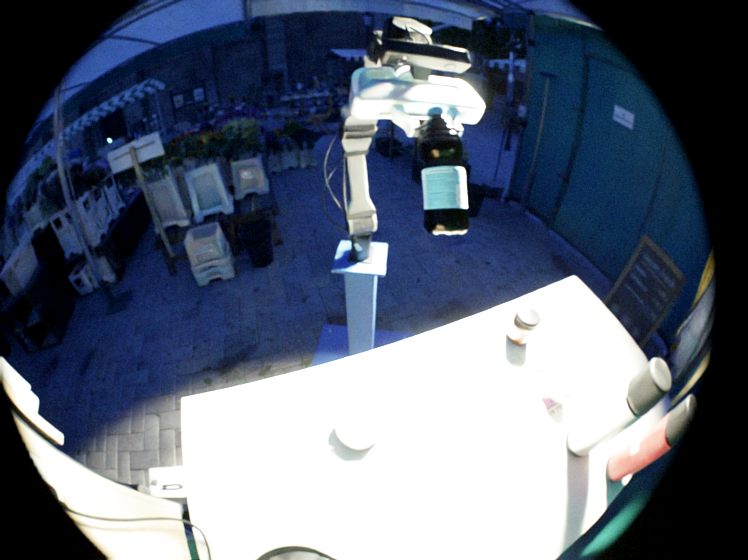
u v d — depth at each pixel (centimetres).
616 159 135.9
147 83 373.9
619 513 29.1
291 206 276.5
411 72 30.1
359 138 65.7
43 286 129.9
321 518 35.0
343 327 159.4
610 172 147.3
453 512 34.3
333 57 1110.4
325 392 52.6
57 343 142.5
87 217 155.8
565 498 30.9
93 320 165.7
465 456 41.6
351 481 39.8
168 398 124.6
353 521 34.6
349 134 61.3
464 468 39.9
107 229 190.0
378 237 228.3
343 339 153.2
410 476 40.0
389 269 198.1
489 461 40.2
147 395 124.5
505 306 67.3
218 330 160.6
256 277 196.1
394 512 35.5
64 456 14.4
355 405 47.7
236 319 167.3
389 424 47.4
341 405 50.5
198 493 36.1
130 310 173.9
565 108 163.7
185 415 47.5
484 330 62.0
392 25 27.3
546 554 23.2
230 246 208.5
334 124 624.5
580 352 54.5
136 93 455.7
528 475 36.6
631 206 137.0
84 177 147.6
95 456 89.1
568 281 73.7
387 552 30.2
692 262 82.2
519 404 47.5
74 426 98.0
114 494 18.7
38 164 414.8
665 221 106.2
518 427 44.0
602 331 58.2
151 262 218.9
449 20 190.6
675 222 95.6
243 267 205.3
